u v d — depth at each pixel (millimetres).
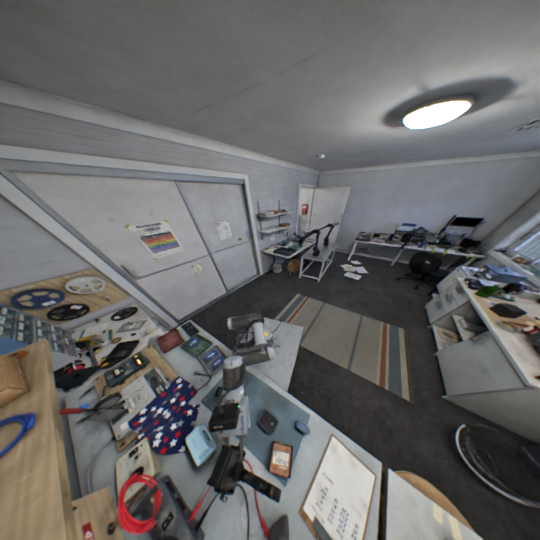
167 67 560
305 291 2507
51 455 293
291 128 1095
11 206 759
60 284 984
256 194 2042
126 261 1236
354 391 1230
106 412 508
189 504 421
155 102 767
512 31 454
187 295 1852
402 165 2488
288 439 528
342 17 411
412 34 458
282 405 614
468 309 1427
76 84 636
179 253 1558
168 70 574
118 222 1104
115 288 1225
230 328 679
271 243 2862
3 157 690
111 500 300
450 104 777
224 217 1852
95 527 255
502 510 763
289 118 951
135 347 969
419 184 2535
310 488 439
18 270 848
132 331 1091
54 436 317
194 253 1693
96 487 448
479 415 1082
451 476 856
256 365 832
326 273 3063
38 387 399
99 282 1097
